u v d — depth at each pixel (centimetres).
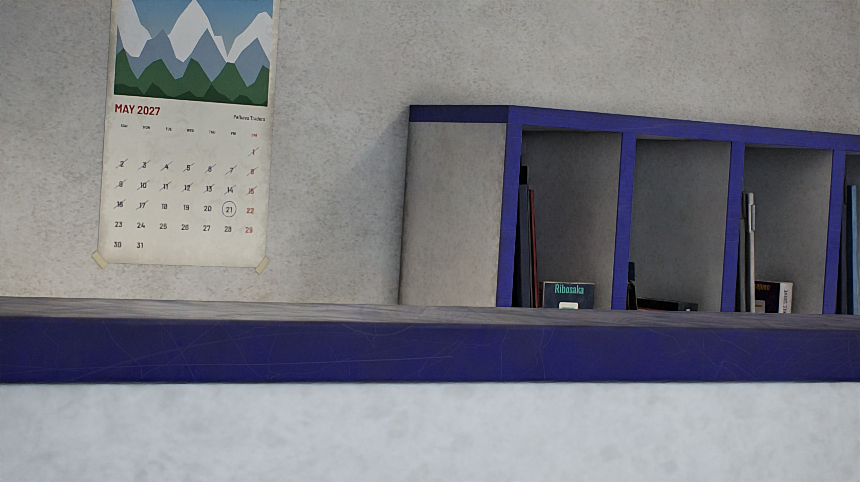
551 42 377.4
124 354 63.8
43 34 324.6
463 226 346.2
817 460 80.1
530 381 72.3
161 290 337.9
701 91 397.0
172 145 337.5
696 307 365.9
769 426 78.7
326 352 67.7
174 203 338.2
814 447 80.0
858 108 419.4
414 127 360.0
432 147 355.0
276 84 347.3
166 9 335.6
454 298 347.7
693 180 370.8
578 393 73.7
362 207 357.7
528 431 72.6
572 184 360.7
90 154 329.9
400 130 361.0
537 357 72.3
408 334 69.3
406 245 360.8
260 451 66.9
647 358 74.9
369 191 358.2
